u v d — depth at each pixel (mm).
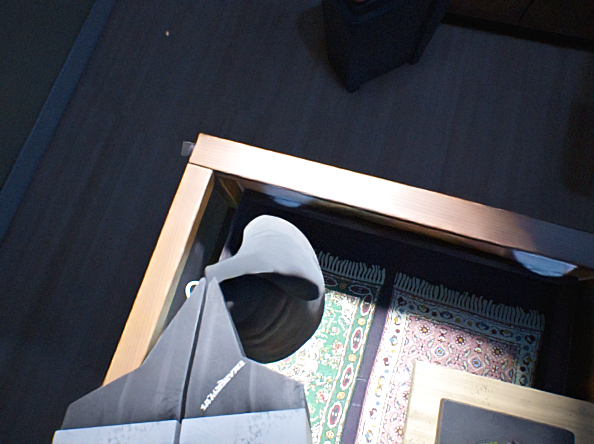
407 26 1348
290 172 565
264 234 259
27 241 1520
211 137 587
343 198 550
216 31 1714
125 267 1470
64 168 1590
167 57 1695
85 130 1628
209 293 163
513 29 1611
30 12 1402
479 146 1505
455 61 1605
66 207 1546
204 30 1719
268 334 245
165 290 532
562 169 1462
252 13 1726
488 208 534
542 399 460
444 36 1638
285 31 1692
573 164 1465
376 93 1590
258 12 1726
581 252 512
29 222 1539
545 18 1449
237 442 114
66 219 1533
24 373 1394
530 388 465
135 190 1546
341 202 550
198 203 562
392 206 543
